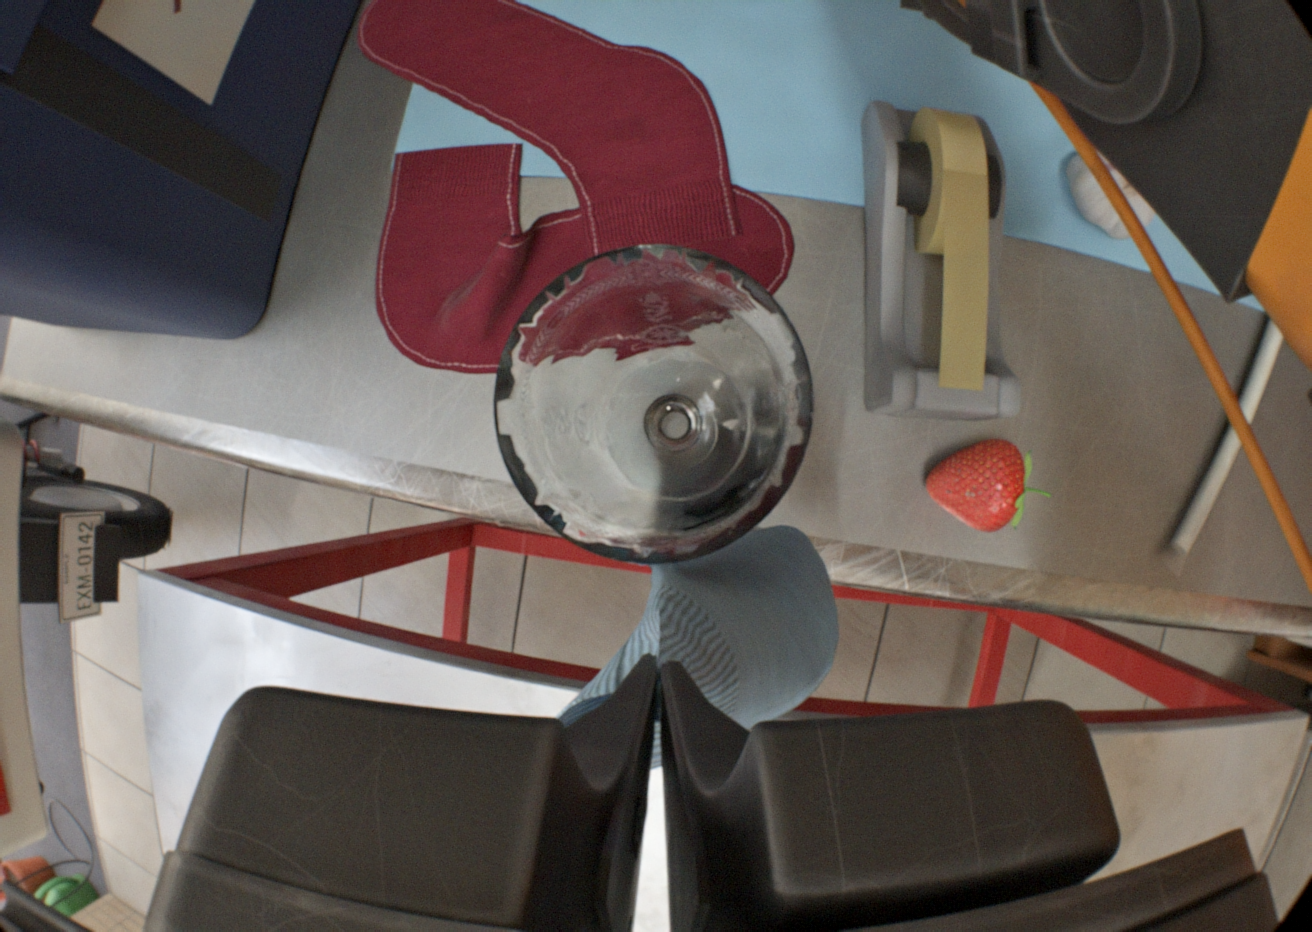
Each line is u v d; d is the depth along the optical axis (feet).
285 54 0.971
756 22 1.036
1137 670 1.584
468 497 1.084
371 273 1.114
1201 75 0.184
